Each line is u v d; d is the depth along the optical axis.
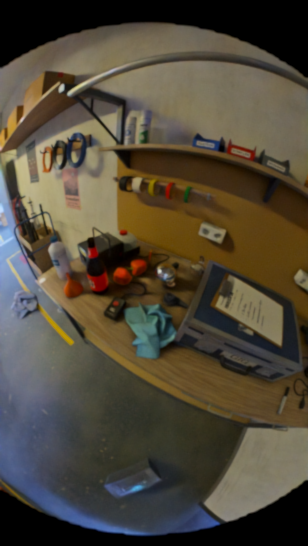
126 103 0.455
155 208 0.833
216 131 0.405
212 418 0.837
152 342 0.492
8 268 1.963
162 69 0.234
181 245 0.893
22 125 0.548
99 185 0.945
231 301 0.471
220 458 0.527
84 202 1.136
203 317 0.428
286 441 0.256
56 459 0.435
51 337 1.288
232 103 0.268
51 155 0.845
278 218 0.480
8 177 1.884
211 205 0.648
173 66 0.203
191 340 0.472
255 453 0.370
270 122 0.241
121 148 0.538
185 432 0.763
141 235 1.017
